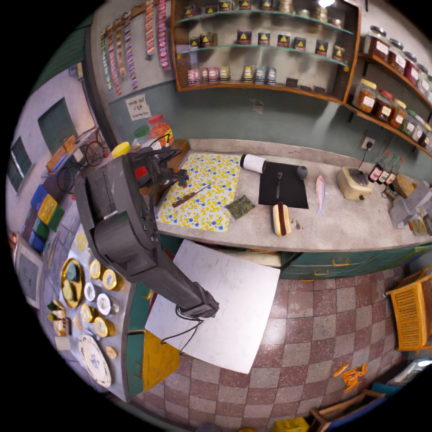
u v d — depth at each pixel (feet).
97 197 0.416
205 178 2.468
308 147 2.750
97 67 1.089
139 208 0.458
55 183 4.472
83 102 5.210
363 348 2.084
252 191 2.316
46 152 2.914
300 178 2.416
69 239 3.753
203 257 1.563
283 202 2.195
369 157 2.584
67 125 4.522
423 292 1.604
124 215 0.412
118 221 0.396
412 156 2.111
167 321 1.067
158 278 0.561
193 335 1.015
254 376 2.055
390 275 3.583
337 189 2.416
